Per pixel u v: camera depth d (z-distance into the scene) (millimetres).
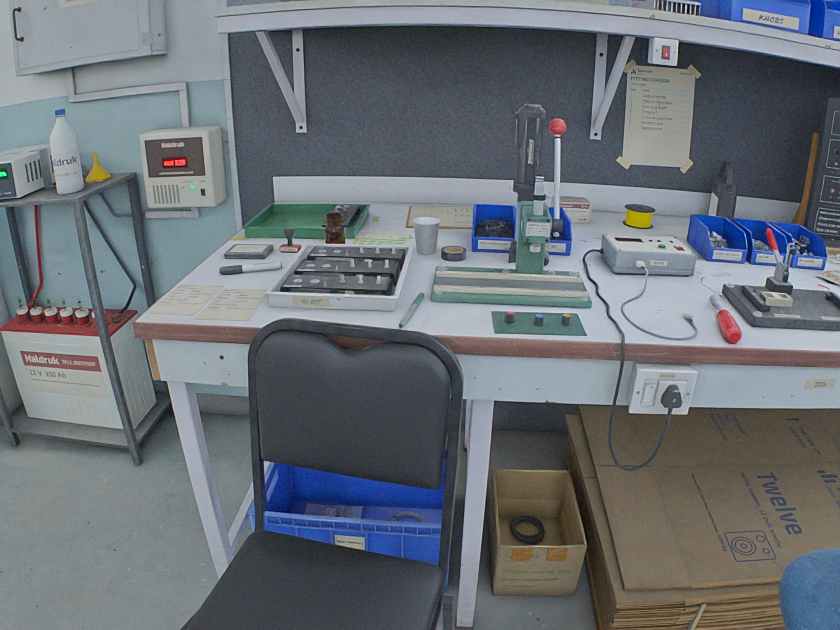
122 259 1989
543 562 1413
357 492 1752
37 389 1952
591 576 1491
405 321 1031
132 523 1676
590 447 1706
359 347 1021
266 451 1028
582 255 1379
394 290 1167
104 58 1574
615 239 1311
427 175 1774
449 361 932
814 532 1321
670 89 1584
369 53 1629
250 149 1783
